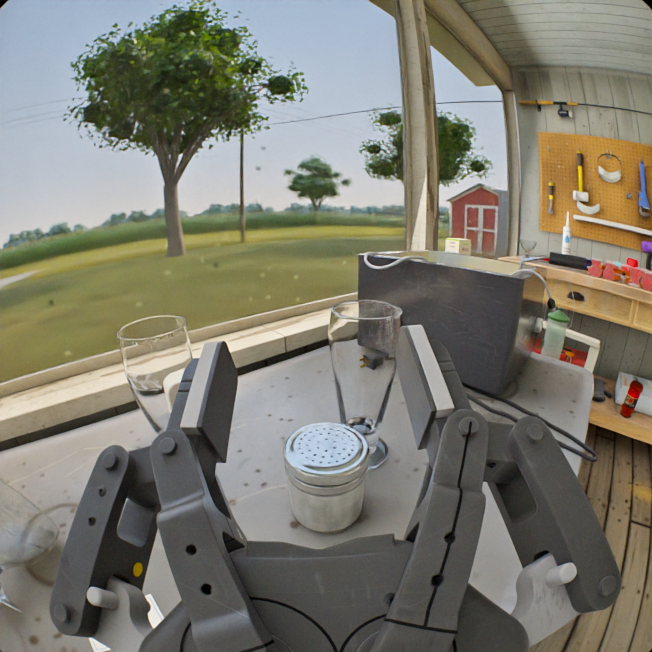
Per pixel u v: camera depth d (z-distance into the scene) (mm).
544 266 1187
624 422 995
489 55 1096
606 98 930
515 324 401
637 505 719
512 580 170
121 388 413
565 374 514
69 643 83
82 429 359
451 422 73
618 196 1119
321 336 683
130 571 55
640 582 388
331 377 549
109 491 60
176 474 65
